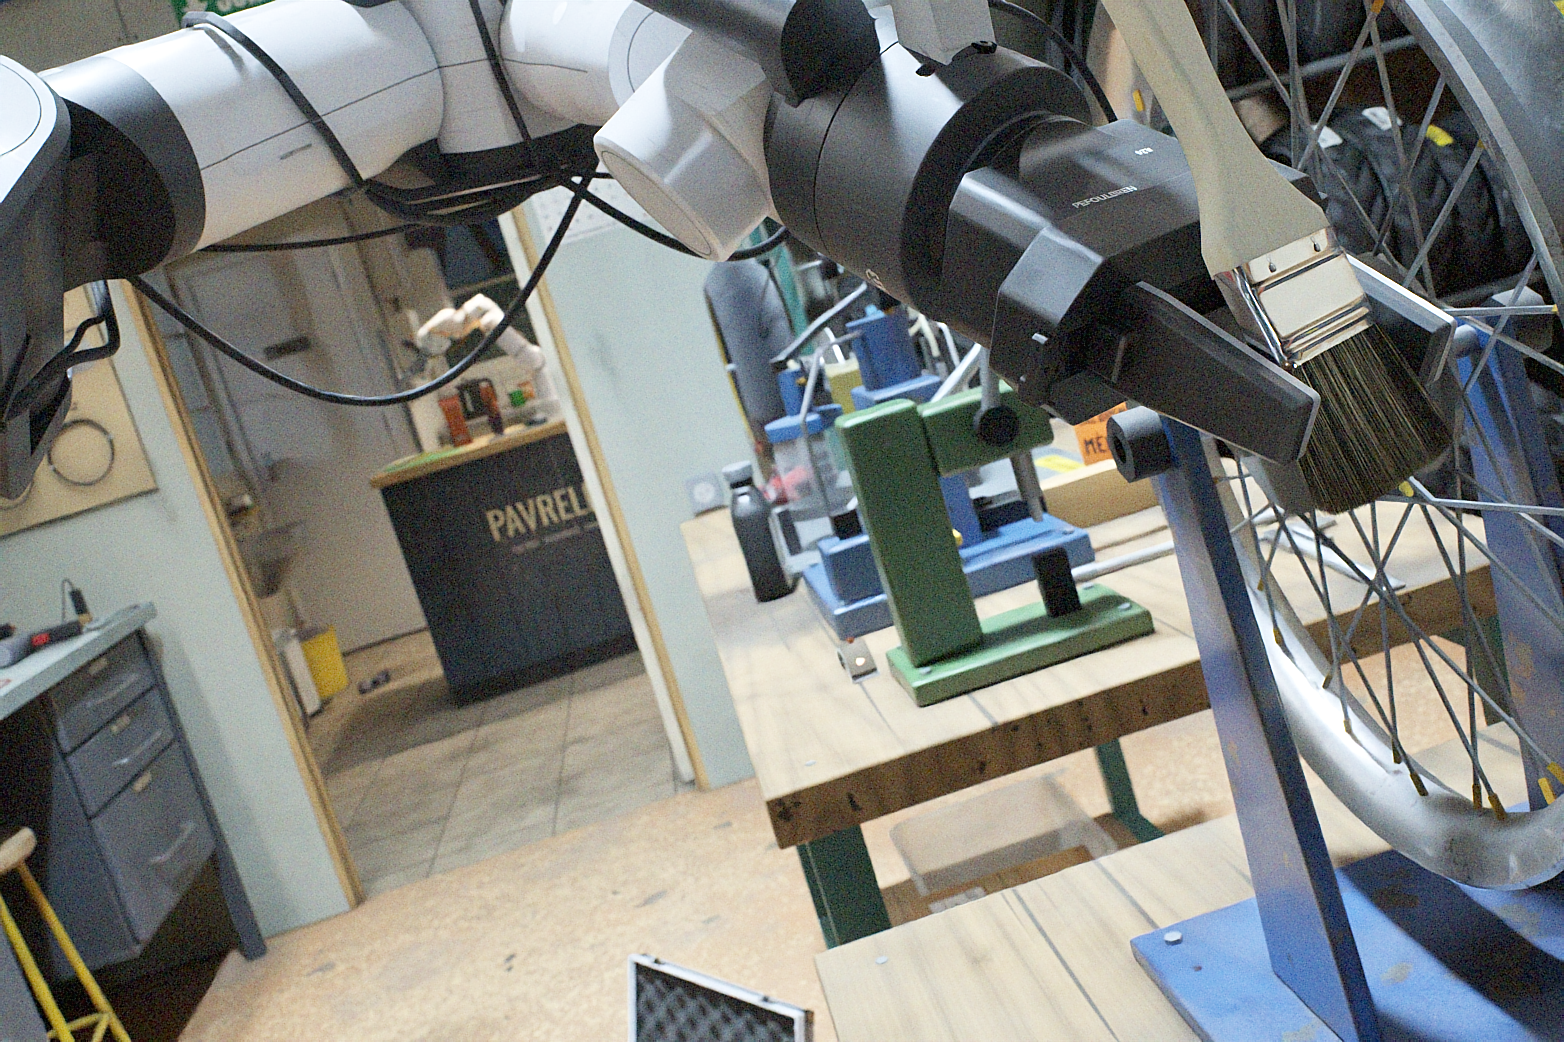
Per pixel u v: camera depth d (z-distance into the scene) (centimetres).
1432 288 62.2
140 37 347.0
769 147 51.9
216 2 348.0
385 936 351.7
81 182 60.5
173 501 360.1
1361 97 384.2
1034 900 94.3
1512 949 71.8
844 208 48.0
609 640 565.0
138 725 331.1
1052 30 51.9
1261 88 337.4
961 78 46.0
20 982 245.5
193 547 361.9
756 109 51.6
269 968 353.3
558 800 414.4
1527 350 54.5
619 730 465.6
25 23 343.4
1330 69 339.0
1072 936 88.4
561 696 531.8
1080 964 85.0
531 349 574.6
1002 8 50.4
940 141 45.4
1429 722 298.2
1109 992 81.3
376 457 747.4
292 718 372.2
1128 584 128.5
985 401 111.6
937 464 113.4
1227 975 77.3
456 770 476.6
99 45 346.1
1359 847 88.8
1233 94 336.7
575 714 501.1
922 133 45.6
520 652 560.2
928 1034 82.5
